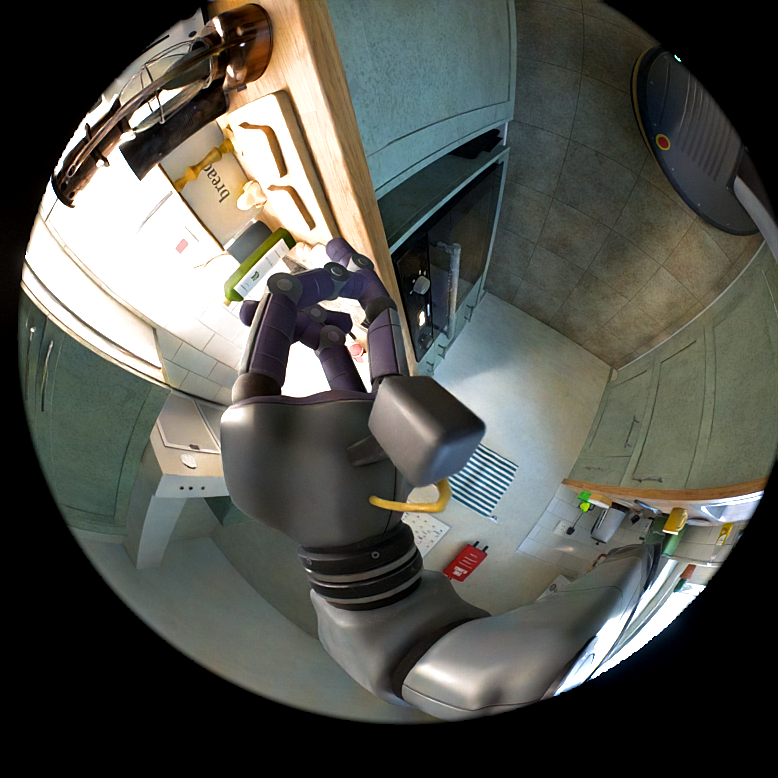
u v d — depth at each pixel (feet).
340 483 0.240
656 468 1.529
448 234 1.893
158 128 0.361
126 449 0.871
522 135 2.199
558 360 4.680
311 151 0.782
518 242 3.860
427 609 0.183
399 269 1.557
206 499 2.535
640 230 2.003
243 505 0.209
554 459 3.819
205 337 2.299
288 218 1.271
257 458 0.220
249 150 0.813
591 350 4.546
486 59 0.898
